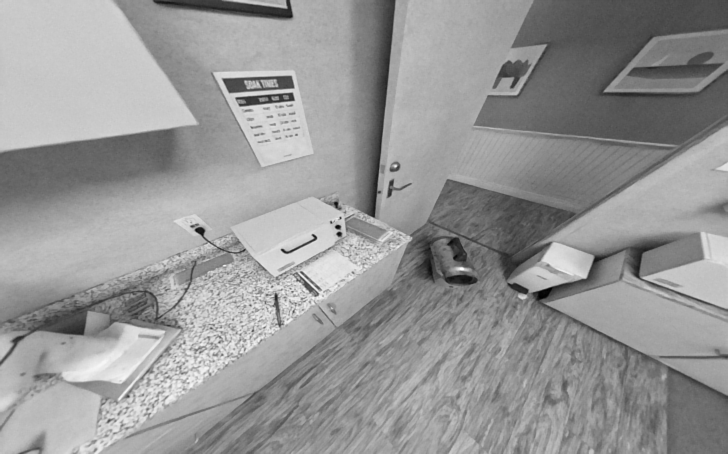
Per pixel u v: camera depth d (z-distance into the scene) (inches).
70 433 15.77
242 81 20.21
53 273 21.29
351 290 32.12
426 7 19.72
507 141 85.62
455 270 48.85
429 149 40.63
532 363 42.16
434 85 28.40
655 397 36.98
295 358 39.95
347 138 34.65
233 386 26.39
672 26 47.80
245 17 17.81
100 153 17.74
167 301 25.26
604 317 41.63
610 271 39.86
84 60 8.25
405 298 55.89
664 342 36.66
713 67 47.26
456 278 53.83
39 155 15.78
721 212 31.19
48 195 17.45
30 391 18.21
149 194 22.02
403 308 53.51
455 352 44.50
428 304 54.10
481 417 35.94
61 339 14.98
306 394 39.77
